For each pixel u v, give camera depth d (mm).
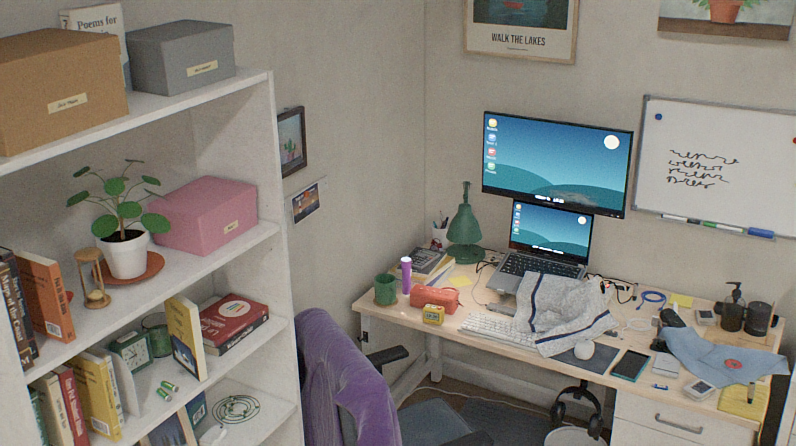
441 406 2789
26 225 1683
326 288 2841
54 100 1397
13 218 1652
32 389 1494
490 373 3563
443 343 3656
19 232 1672
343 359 2180
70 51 1403
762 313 2592
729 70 2566
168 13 1936
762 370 2452
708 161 2699
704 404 2322
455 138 3207
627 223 2953
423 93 3196
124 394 1760
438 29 3062
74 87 1430
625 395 2462
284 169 2464
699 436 2379
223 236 1903
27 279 1510
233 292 2221
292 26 2370
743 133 2605
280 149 2423
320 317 2375
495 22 2919
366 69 2782
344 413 2226
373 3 2736
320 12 2479
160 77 1659
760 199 2656
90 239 1840
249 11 2191
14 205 1648
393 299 2841
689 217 2805
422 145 3281
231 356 1981
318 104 2569
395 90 2992
